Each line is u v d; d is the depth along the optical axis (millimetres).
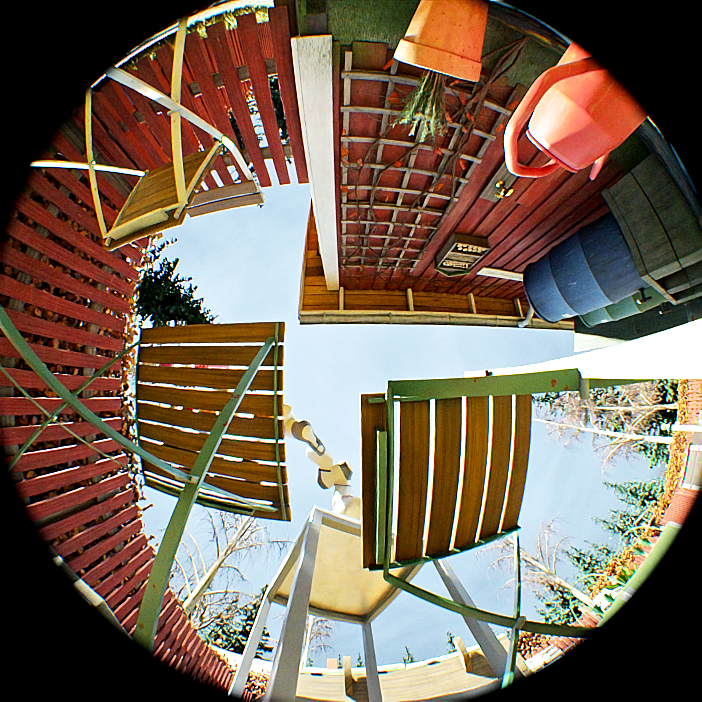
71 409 415
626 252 507
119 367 770
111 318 708
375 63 357
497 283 2253
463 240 1431
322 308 2526
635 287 553
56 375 353
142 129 369
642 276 429
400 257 1809
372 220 1365
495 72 274
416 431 307
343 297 2573
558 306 1140
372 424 304
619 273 599
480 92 384
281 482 514
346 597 388
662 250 279
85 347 544
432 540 276
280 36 216
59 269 484
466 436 312
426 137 660
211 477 502
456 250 1560
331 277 2209
